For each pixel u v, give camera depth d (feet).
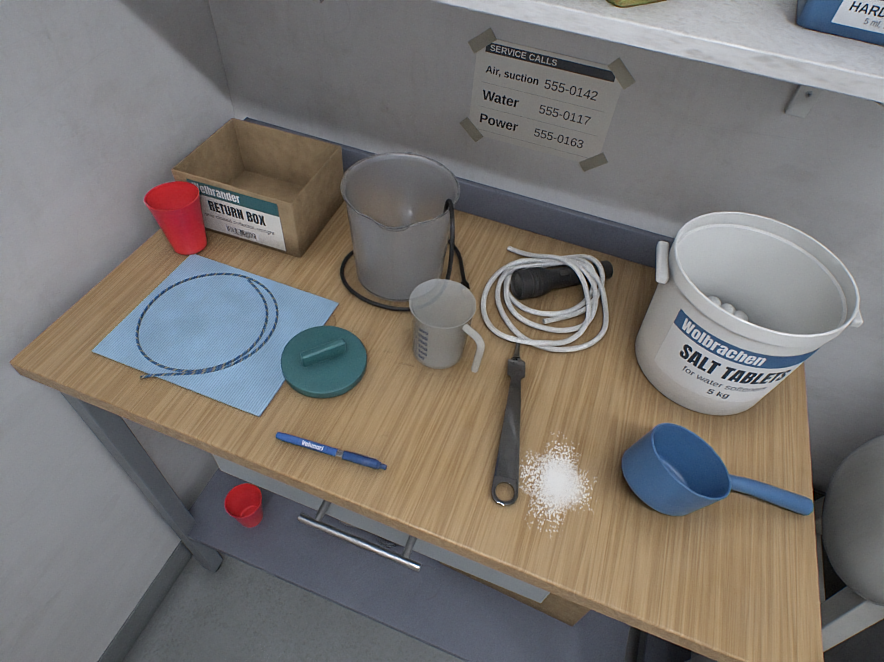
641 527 2.083
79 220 2.616
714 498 1.935
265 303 2.629
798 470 2.286
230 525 4.019
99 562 3.574
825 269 2.266
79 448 3.087
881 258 2.627
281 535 4.000
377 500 2.077
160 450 3.812
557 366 2.541
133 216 2.920
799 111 2.274
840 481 2.780
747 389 2.235
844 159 2.382
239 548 3.922
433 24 2.598
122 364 2.380
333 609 4.520
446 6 2.520
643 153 2.677
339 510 2.402
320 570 3.867
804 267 2.344
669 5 1.644
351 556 3.942
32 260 2.454
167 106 2.900
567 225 3.018
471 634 3.679
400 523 2.043
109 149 2.648
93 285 2.817
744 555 2.043
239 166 3.222
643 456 1.989
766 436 2.380
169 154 3.020
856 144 2.326
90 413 2.687
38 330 2.597
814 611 1.935
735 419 2.424
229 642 4.319
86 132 2.504
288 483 2.171
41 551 3.064
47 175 2.393
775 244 2.396
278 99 3.218
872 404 3.250
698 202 2.753
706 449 2.128
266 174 3.251
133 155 2.793
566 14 1.586
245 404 2.287
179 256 2.817
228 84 3.270
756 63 1.506
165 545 4.269
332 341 2.385
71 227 2.588
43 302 2.574
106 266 2.857
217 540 3.946
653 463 1.948
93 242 2.732
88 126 2.504
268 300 2.658
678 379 2.347
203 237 2.810
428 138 3.045
